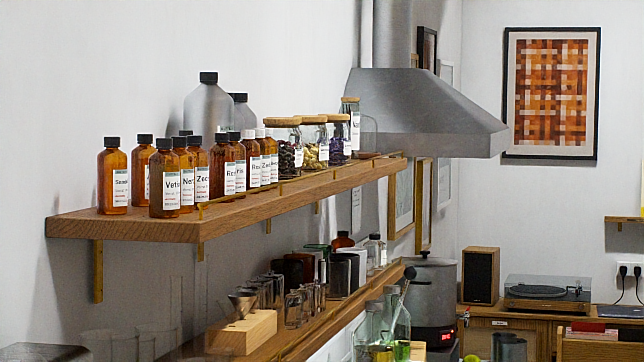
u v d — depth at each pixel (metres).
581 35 6.456
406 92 3.664
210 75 2.222
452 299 3.964
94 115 1.918
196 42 2.380
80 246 1.880
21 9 1.672
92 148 1.914
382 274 3.264
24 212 1.697
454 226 6.533
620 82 6.448
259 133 2.235
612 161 6.484
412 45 4.978
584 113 6.479
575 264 6.565
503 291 6.663
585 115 6.479
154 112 2.170
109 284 1.994
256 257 2.831
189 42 2.340
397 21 3.806
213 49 2.483
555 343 6.155
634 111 6.441
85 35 1.877
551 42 6.494
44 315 1.766
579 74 6.472
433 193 5.636
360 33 3.937
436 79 3.855
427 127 3.529
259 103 2.820
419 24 5.144
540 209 6.588
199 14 2.393
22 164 1.687
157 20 2.172
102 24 1.938
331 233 3.601
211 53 2.471
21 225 1.689
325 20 3.449
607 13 6.440
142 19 2.103
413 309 3.929
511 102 6.563
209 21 2.453
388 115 3.594
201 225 1.707
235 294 2.368
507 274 6.652
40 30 1.729
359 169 2.922
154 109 2.170
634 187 6.467
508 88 6.562
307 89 3.266
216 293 2.546
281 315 2.649
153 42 2.156
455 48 6.361
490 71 6.600
